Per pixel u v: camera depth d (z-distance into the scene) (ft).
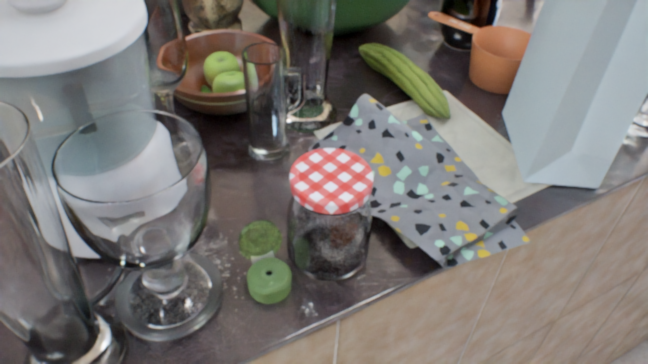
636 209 2.117
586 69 1.530
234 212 1.686
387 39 2.552
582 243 2.055
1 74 1.064
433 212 1.608
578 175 1.791
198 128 1.998
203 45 2.180
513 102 2.001
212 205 1.705
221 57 2.103
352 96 2.186
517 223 1.686
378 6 2.264
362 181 1.335
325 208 1.280
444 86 2.261
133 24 1.184
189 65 2.157
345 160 1.393
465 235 1.546
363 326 1.557
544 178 1.804
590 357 3.745
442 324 1.871
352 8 2.223
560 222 1.801
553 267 2.070
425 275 1.528
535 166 1.772
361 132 1.844
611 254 2.351
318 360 1.556
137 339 1.350
